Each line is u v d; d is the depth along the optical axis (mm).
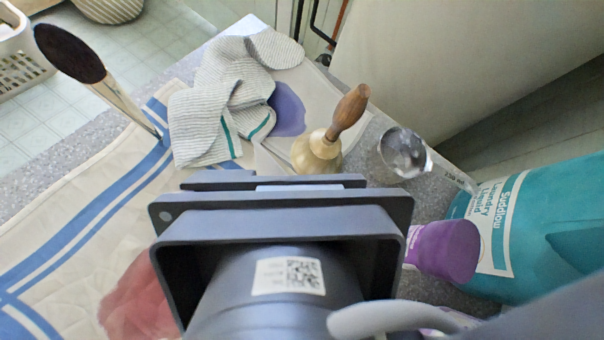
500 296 230
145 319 215
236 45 302
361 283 99
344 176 99
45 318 200
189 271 83
